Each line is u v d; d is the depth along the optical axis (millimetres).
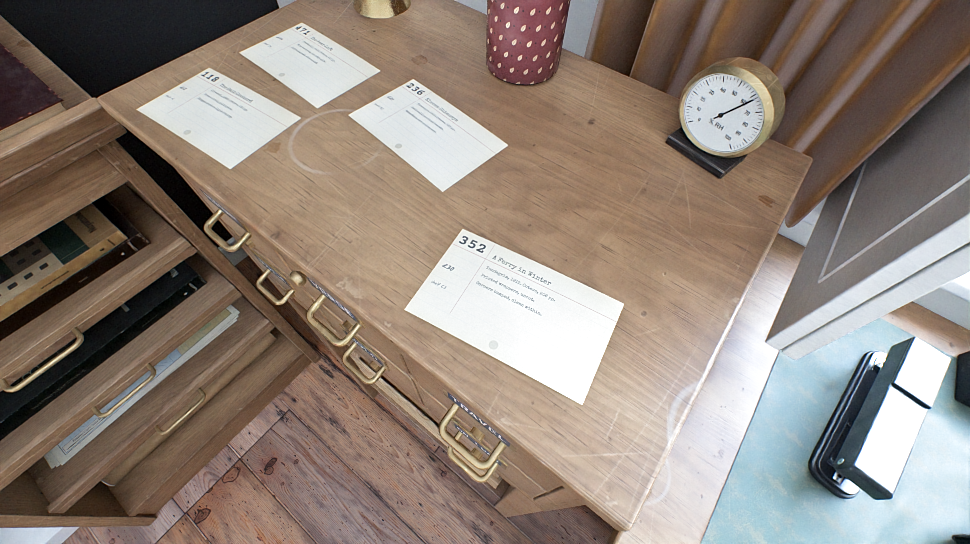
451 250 299
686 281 291
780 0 448
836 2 397
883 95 420
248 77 398
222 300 849
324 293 375
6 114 449
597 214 320
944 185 311
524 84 396
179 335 810
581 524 1067
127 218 753
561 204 324
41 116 467
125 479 1008
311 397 1217
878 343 543
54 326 626
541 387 249
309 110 375
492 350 259
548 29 356
